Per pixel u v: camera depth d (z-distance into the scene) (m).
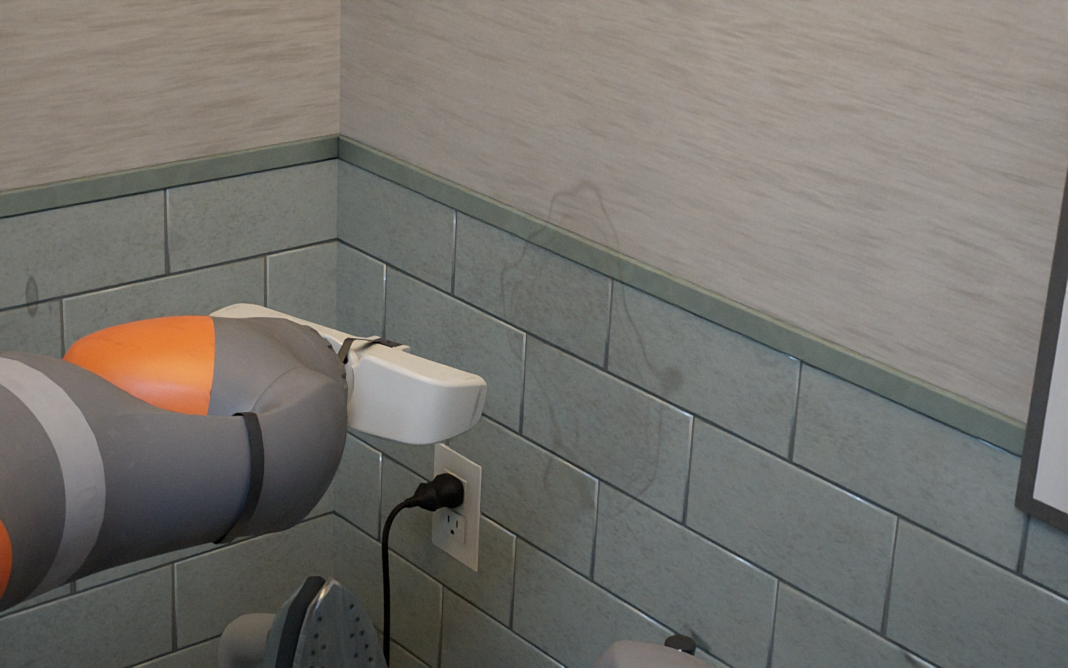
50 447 0.962
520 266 1.649
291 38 1.762
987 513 1.308
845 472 1.402
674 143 1.476
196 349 1.135
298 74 1.779
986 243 1.267
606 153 1.539
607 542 1.634
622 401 1.580
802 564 1.457
